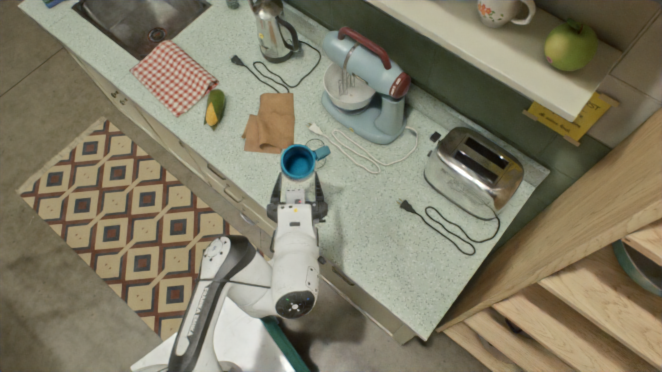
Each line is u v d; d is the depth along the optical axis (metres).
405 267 1.375
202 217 2.415
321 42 1.675
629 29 0.892
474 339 2.023
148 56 1.710
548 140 1.287
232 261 0.775
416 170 1.498
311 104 1.612
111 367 2.142
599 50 0.932
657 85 0.941
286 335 2.171
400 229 1.422
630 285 0.981
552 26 0.960
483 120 1.417
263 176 1.509
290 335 2.171
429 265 1.375
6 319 2.246
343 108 1.499
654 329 0.945
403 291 1.347
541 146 1.326
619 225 0.674
